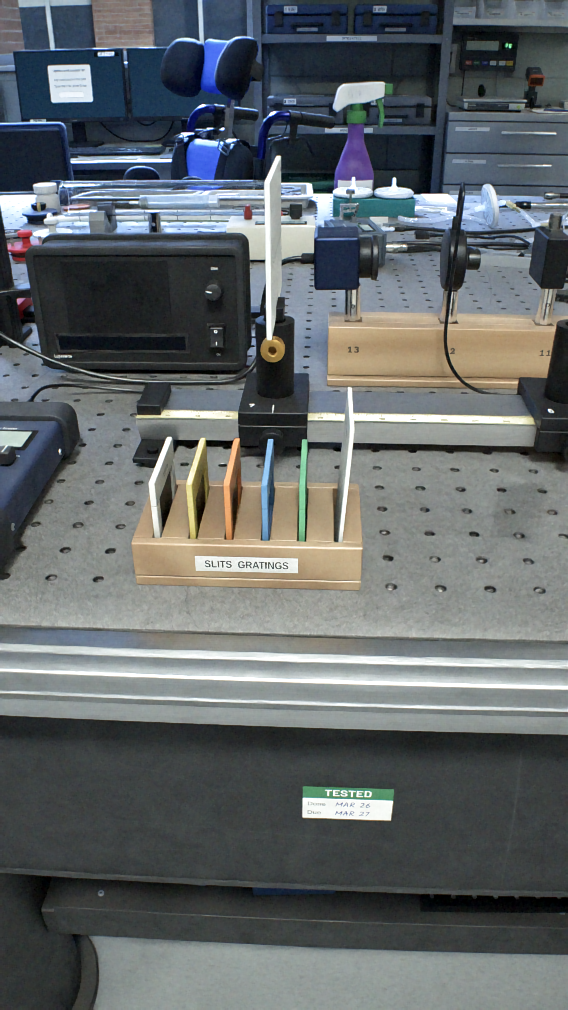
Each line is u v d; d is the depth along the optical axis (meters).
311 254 0.580
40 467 0.448
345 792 0.418
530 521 0.438
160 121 3.568
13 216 1.225
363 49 3.367
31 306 0.762
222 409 0.509
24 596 0.381
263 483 0.364
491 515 0.443
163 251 0.574
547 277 0.561
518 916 0.877
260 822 0.436
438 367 0.604
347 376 0.610
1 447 0.431
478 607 0.372
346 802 0.422
